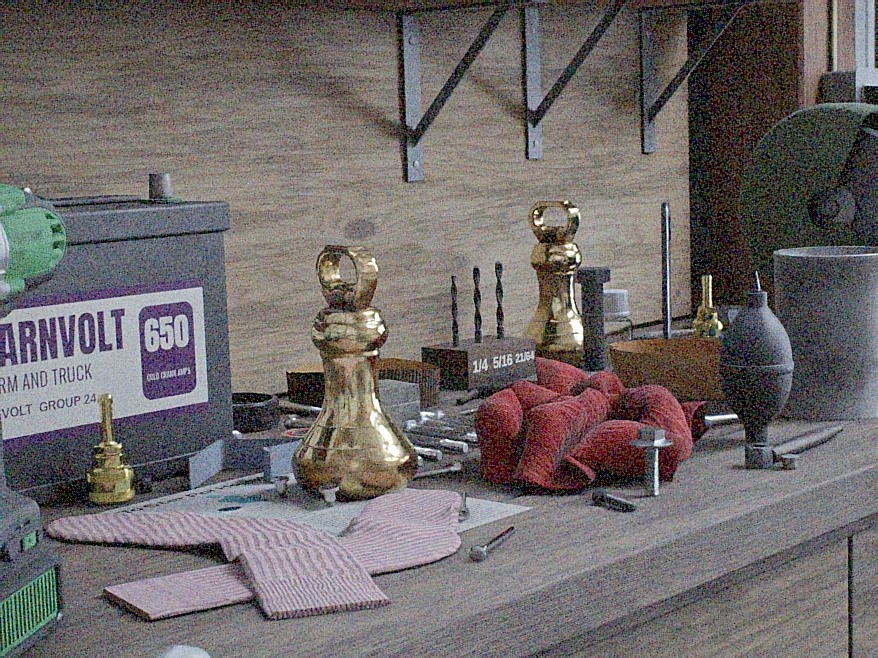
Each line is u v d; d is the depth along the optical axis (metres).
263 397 1.430
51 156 1.341
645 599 0.967
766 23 2.008
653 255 1.989
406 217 1.660
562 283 1.671
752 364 1.236
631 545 0.970
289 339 1.550
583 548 0.967
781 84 2.004
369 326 1.108
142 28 1.401
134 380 1.173
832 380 1.341
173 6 1.425
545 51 1.811
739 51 2.038
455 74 1.608
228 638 0.817
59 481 1.130
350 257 1.101
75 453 1.139
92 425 1.148
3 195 0.807
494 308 1.772
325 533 0.991
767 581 1.184
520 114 1.785
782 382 1.242
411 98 1.649
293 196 1.543
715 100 2.069
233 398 1.438
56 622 0.834
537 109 1.792
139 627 0.841
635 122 1.945
